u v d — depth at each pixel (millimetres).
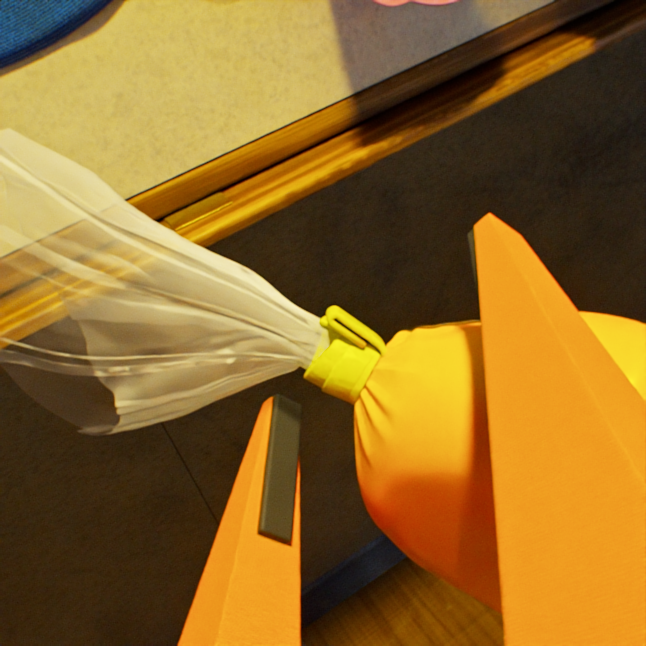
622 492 60
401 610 1900
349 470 1851
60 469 1373
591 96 1634
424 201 1524
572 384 72
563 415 71
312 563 1971
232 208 411
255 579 120
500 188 1627
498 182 1614
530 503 68
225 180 426
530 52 489
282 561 125
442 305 1722
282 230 1369
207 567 128
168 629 1784
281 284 1432
